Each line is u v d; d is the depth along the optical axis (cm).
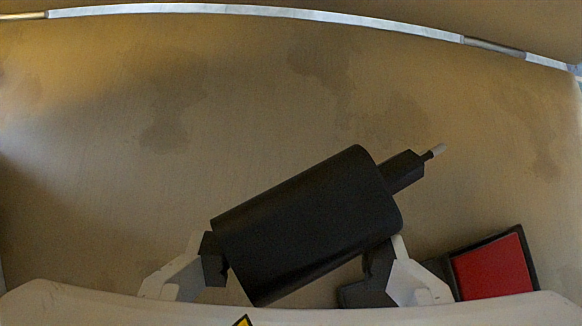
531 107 28.3
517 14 25.1
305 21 29.7
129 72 26.8
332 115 26.3
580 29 24.9
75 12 151.4
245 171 24.2
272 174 24.3
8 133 24.1
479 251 21.5
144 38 28.1
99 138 24.5
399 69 28.4
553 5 22.8
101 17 29.0
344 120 26.2
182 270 12.6
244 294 21.2
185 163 24.2
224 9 154.1
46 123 24.7
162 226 22.5
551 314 8.9
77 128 24.7
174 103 25.9
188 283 13.1
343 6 28.5
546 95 29.1
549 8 23.3
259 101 26.3
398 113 26.7
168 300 10.4
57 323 8.8
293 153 24.9
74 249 21.3
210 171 24.1
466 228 23.6
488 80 28.9
